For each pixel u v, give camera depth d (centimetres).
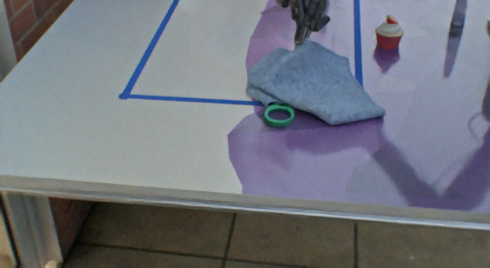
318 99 127.8
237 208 111.4
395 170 113.0
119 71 144.1
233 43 155.5
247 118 127.5
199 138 121.7
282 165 114.5
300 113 128.9
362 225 231.1
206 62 147.4
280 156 116.8
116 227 231.1
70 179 111.5
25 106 131.9
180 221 233.6
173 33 160.4
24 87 138.4
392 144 119.7
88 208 237.0
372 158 116.1
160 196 110.8
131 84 139.1
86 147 119.5
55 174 112.7
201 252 220.4
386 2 176.3
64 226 215.6
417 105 131.2
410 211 105.4
